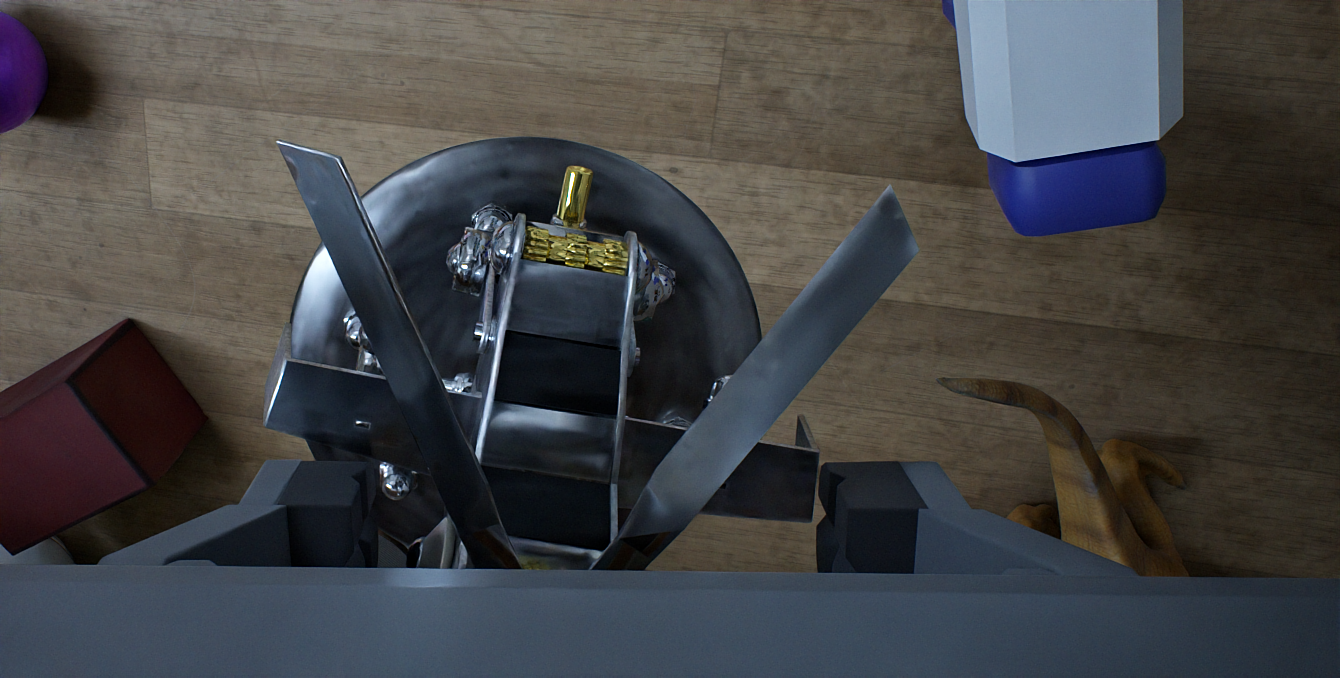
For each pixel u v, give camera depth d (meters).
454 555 0.157
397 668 0.099
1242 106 0.351
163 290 0.456
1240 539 0.409
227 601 0.110
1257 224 0.364
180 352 0.467
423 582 0.113
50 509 0.446
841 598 0.107
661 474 0.137
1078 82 0.162
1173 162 0.361
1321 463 0.391
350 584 0.113
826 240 0.394
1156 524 0.368
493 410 0.158
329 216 0.128
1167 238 0.371
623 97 0.387
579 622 0.105
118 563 0.135
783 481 0.163
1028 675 0.095
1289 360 0.379
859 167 0.381
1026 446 0.410
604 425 0.159
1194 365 0.386
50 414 0.428
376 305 0.131
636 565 0.138
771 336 0.133
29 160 0.444
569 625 0.104
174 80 0.418
